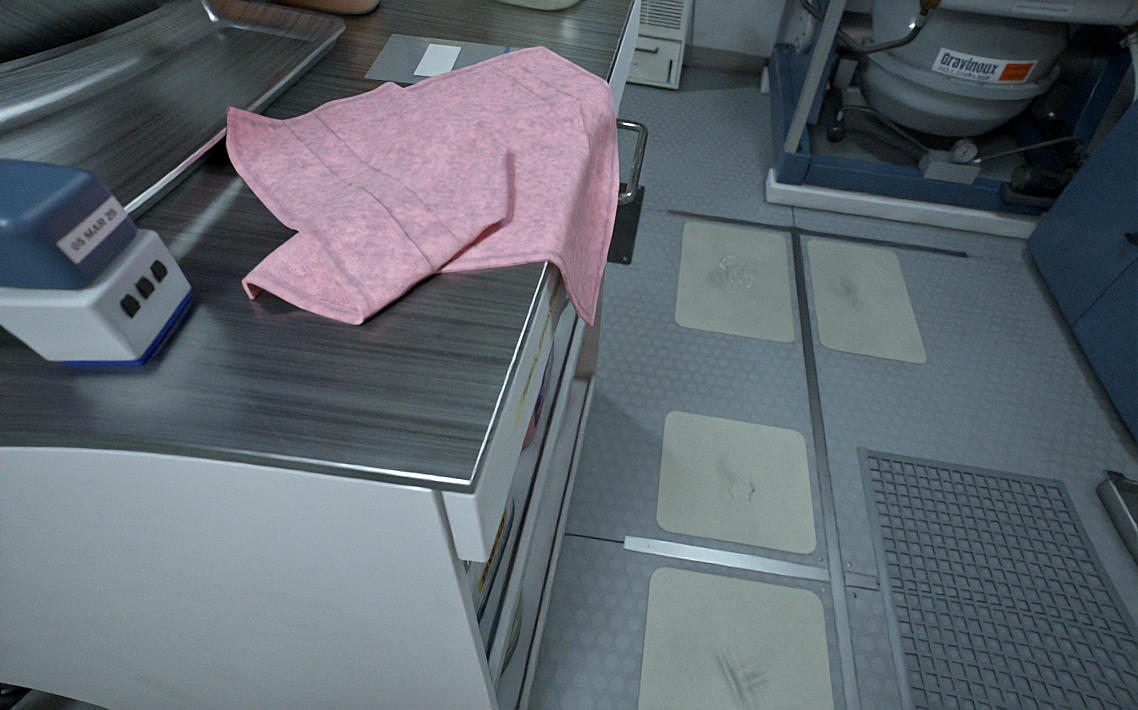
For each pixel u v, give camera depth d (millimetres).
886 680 1114
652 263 1832
